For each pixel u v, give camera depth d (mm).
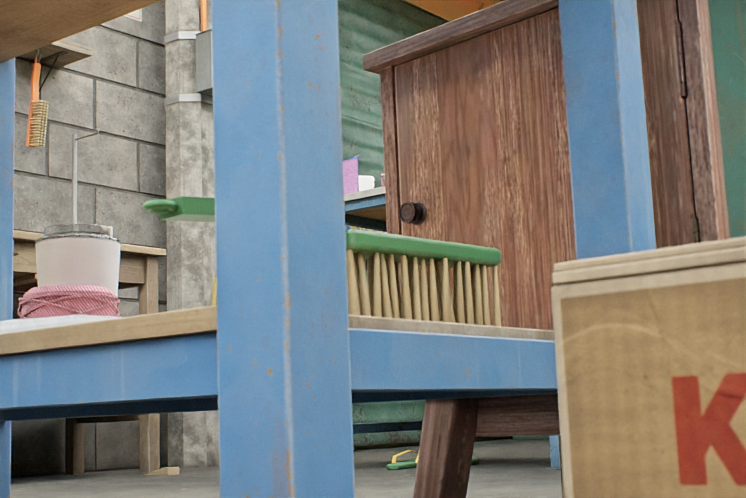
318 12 526
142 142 4121
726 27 679
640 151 810
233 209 507
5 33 1235
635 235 784
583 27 818
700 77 897
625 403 378
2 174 1313
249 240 499
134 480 3043
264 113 501
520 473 2630
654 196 919
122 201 4002
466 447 1084
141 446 3380
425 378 571
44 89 3792
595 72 808
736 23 676
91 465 3749
